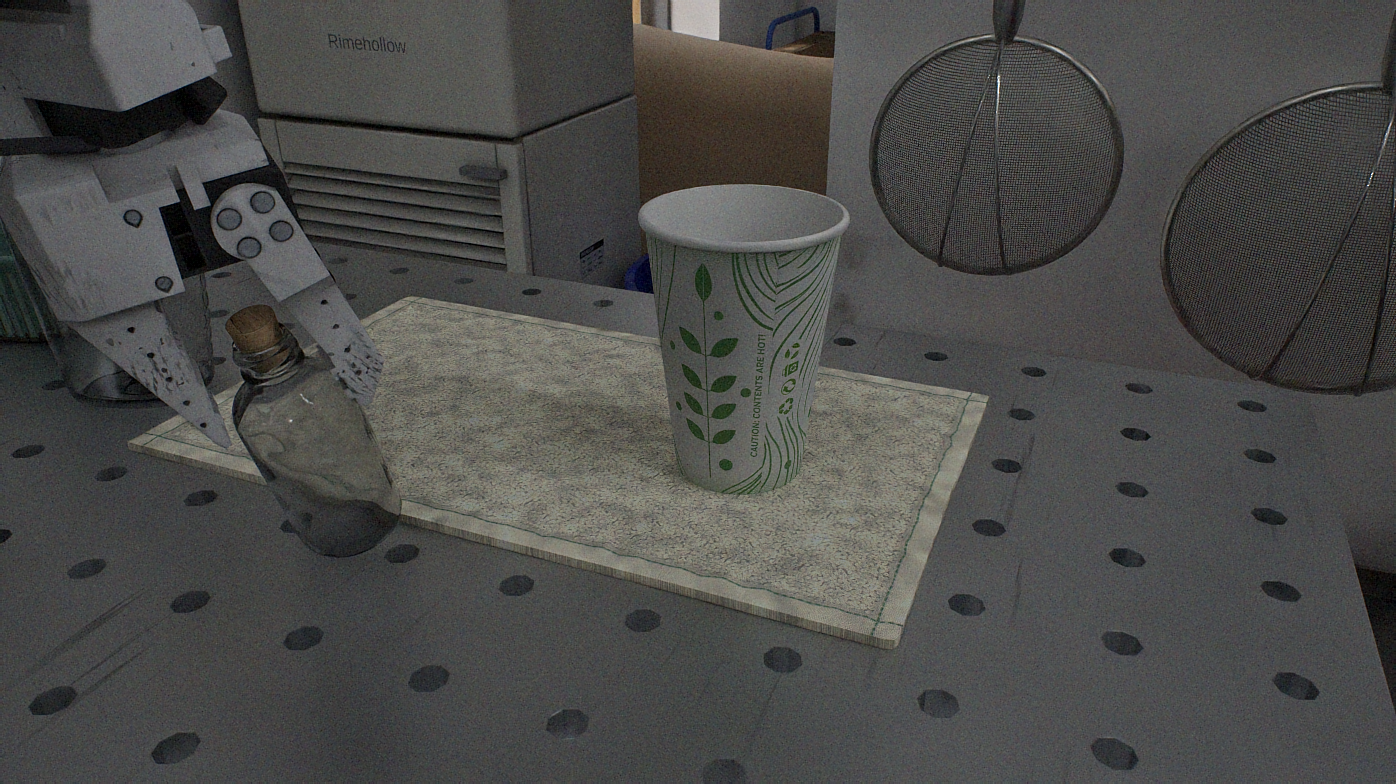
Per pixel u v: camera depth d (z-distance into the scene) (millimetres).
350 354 333
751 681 317
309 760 289
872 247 950
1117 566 370
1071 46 815
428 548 381
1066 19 808
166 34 255
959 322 946
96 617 346
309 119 1400
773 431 393
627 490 410
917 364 528
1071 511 403
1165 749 292
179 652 330
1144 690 313
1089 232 760
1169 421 471
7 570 370
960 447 441
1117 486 423
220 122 286
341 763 288
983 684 315
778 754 290
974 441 454
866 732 298
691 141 1743
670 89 1712
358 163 1304
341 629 340
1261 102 780
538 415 469
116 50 245
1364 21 735
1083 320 900
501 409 474
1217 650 330
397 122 1255
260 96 1322
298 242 295
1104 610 348
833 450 439
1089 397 494
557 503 401
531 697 311
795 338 374
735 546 375
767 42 2930
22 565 373
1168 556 376
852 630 332
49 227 264
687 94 1712
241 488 420
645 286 1490
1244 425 468
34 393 500
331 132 1300
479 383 499
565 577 365
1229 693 312
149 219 275
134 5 247
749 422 387
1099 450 447
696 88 1710
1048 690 313
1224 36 772
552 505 400
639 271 1461
